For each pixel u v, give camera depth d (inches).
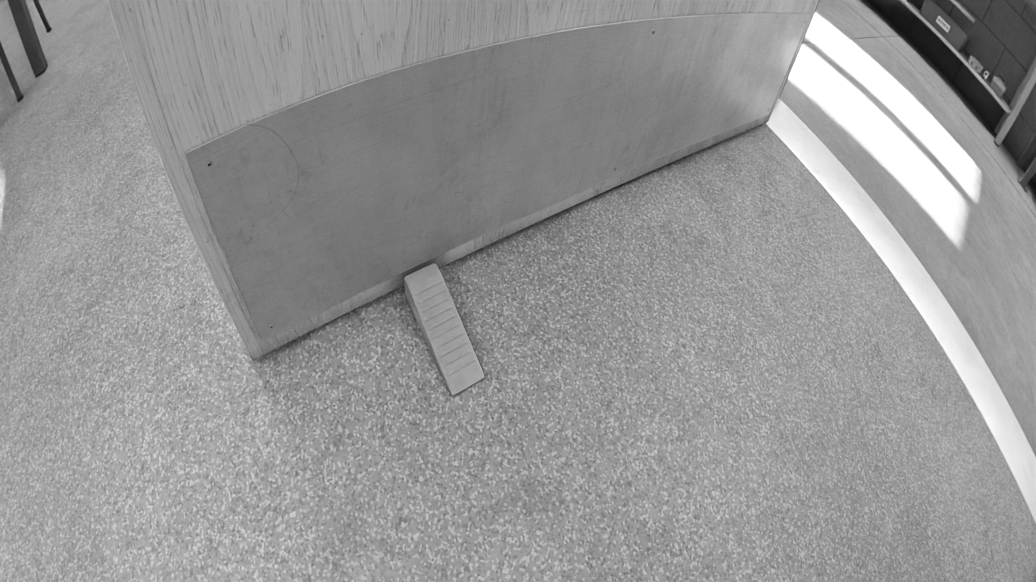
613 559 15.49
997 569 14.27
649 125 23.52
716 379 20.10
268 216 13.81
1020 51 53.25
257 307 15.86
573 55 17.18
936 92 61.56
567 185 22.77
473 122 16.64
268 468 15.62
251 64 10.47
